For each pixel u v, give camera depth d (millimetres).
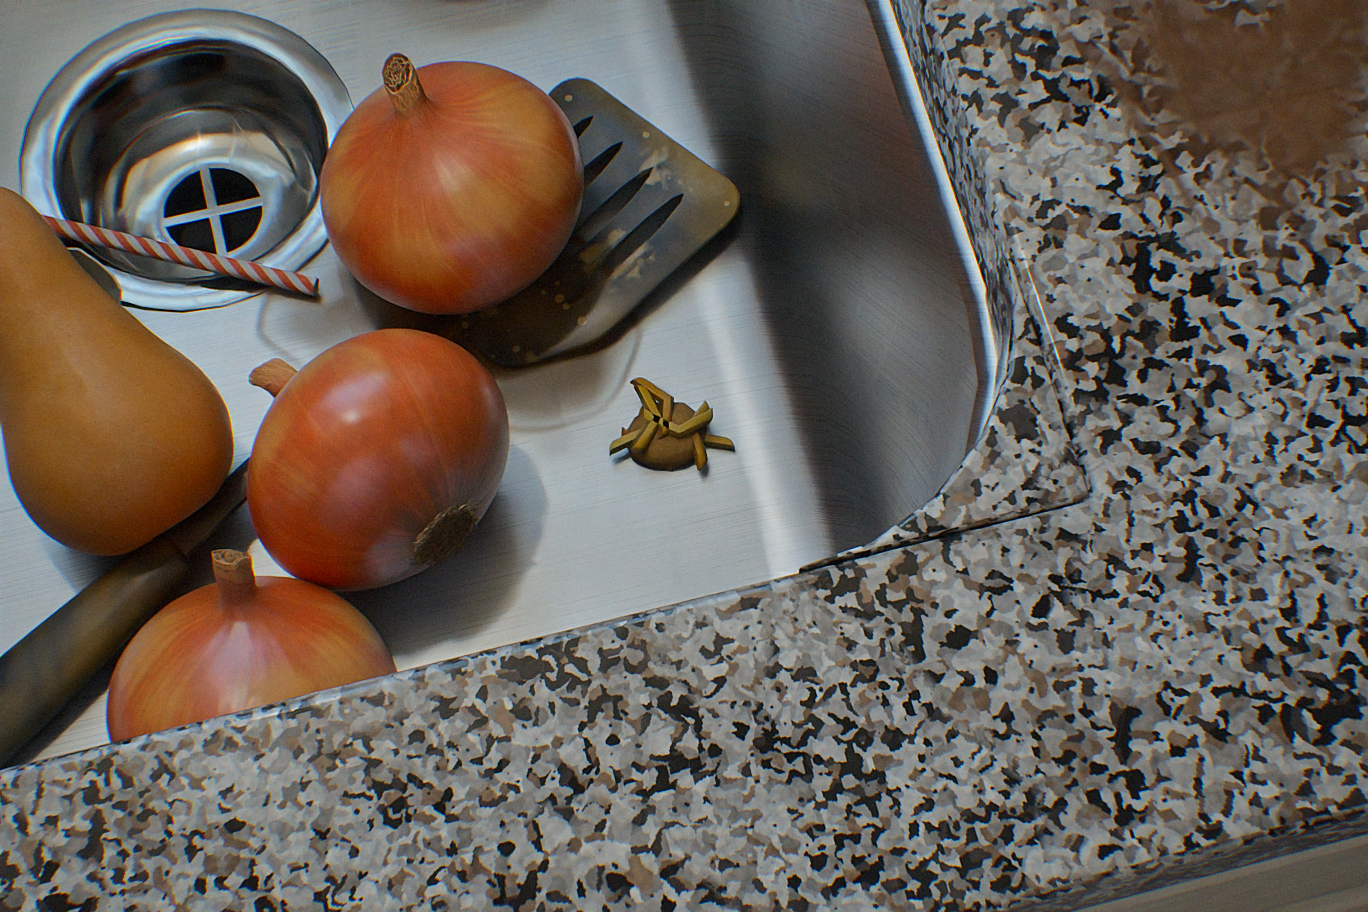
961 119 552
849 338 710
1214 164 544
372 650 691
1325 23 556
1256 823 490
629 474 766
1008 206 541
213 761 495
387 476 685
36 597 752
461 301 740
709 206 785
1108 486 516
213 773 494
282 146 854
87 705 739
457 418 697
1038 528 513
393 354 696
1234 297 532
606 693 500
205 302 790
